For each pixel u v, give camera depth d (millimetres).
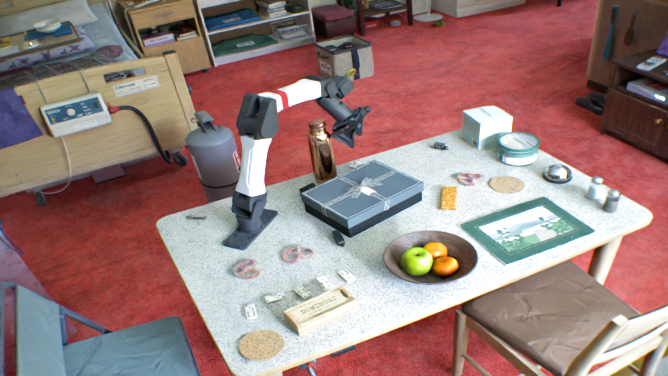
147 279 2554
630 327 1129
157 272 2588
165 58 2652
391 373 1986
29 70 3112
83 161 2819
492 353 2008
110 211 3052
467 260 1413
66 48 3593
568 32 4608
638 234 2447
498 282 1393
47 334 1462
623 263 2308
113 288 2523
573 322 1550
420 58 4411
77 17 3874
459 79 4010
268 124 1485
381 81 4111
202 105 4084
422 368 1989
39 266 2709
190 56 4451
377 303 1378
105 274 2611
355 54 3998
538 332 1537
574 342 1491
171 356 1615
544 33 4634
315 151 1747
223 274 1527
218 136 2449
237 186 1596
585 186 1683
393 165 1896
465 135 1977
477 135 1892
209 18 4654
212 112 3966
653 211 2566
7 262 1955
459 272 1392
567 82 3805
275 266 1533
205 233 1689
